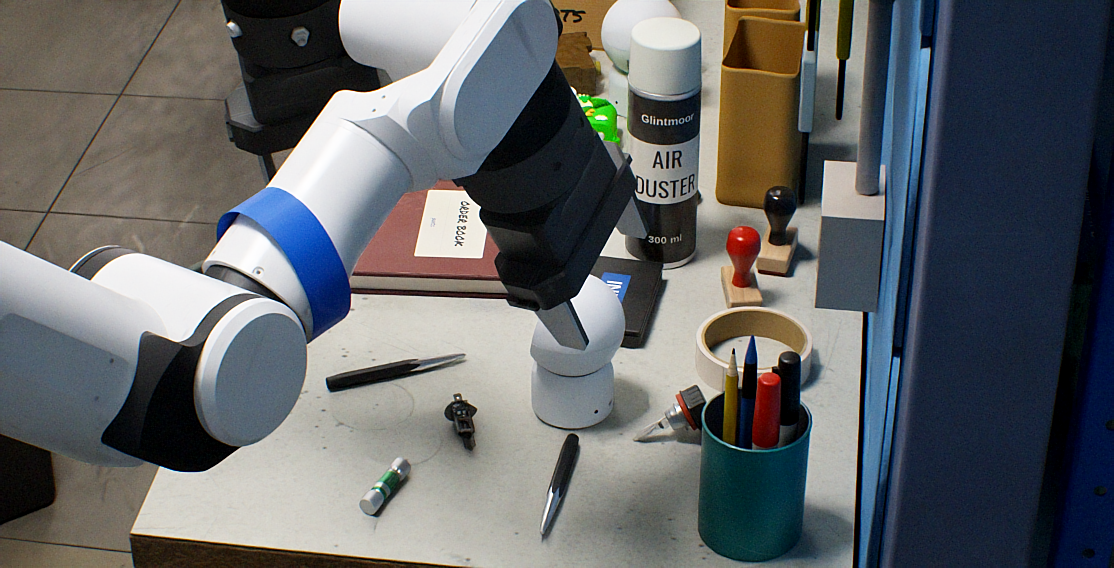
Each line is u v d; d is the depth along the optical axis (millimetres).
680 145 1727
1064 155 1083
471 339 1705
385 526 1516
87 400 1059
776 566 1480
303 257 1183
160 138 3754
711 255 1805
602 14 2086
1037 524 1576
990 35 1054
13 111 3842
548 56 1269
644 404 1634
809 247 1815
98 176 3647
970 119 1080
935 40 1147
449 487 1552
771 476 1444
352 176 1208
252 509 1530
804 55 1281
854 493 1545
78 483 2959
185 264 3420
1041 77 1062
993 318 1140
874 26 1414
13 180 3639
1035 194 1097
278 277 1177
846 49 1350
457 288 1753
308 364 1677
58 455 3011
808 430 1449
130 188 3614
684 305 1744
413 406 1632
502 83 1241
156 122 3802
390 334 1711
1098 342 1258
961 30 1054
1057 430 1670
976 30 1053
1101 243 1250
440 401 1637
